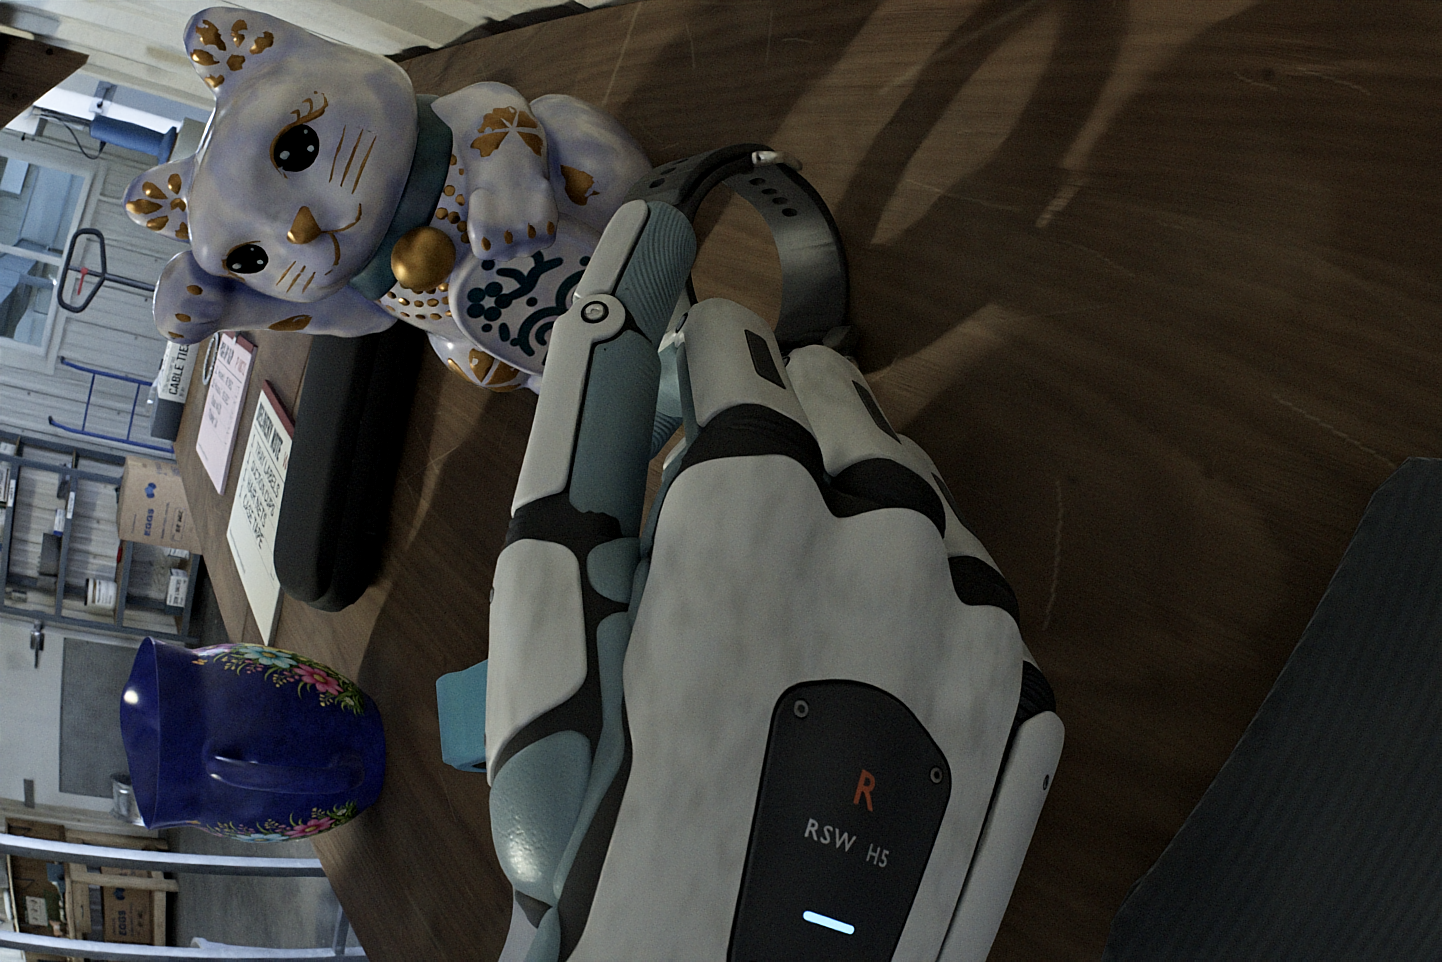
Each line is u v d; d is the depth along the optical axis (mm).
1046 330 201
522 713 103
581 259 286
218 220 230
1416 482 114
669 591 105
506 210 261
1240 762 129
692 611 103
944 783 112
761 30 300
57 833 4715
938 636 119
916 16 246
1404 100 137
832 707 106
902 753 109
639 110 349
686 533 108
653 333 143
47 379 4164
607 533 122
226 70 231
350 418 431
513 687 106
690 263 152
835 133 264
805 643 108
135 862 1621
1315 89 154
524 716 103
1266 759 125
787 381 140
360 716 408
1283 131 160
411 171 259
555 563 116
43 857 1464
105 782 4821
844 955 95
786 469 114
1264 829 122
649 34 356
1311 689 122
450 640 383
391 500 457
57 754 4560
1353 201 147
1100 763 172
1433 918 94
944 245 227
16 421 4085
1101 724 173
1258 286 163
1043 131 208
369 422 436
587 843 94
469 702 208
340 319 301
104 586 4415
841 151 260
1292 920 113
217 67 229
